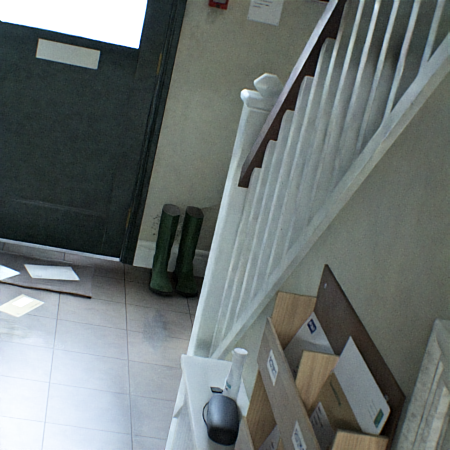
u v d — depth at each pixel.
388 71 1.752
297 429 1.442
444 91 1.335
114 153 5.059
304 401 1.534
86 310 4.539
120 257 5.246
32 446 3.365
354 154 1.819
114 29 4.885
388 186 1.492
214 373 2.235
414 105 1.413
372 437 1.293
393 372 1.339
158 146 5.063
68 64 4.896
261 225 2.529
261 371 1.722
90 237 5.174
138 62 4.926
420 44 1.629
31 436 3.423
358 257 1.574
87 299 4.662
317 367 1.519
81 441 3.463
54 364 3.967
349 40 2.069
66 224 5.141
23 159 5.023
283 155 2.479
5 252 4.974
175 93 4.990
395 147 1.491
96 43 4.879
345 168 1.916
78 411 3.655
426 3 1.610
